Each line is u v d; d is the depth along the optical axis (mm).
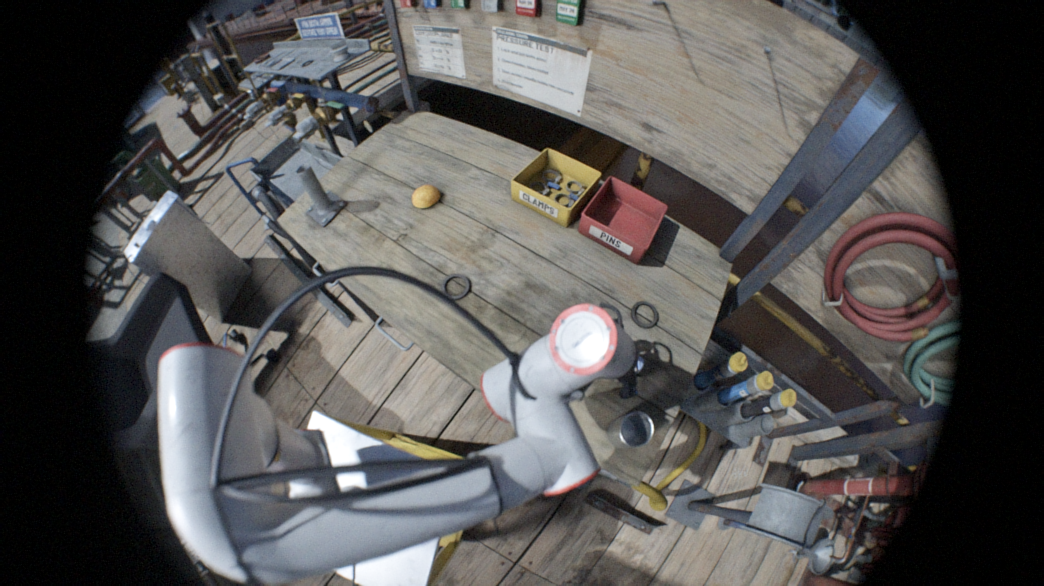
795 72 324
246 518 166
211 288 1435
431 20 647
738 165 556
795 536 530
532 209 814
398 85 2505
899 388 544
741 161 544
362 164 909
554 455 347
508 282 729
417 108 1025
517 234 786
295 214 826
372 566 574
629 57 512
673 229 810
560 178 855
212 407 192
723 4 312
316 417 734
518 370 398
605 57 542
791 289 685
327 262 750
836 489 930
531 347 411
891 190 321
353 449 707
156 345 868
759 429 1027
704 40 391
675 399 621
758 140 480
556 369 378
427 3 575
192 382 186
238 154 2409
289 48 1022
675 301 718
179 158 2238
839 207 444
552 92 696
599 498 1216
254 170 1453
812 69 297
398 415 1426
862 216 406
